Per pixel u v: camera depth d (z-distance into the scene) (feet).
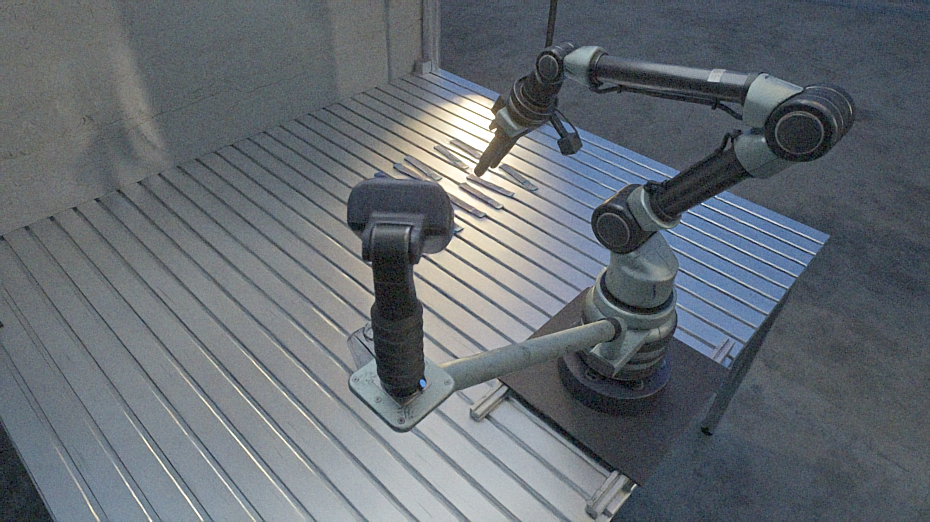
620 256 2.603
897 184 9.370
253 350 3.382
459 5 15.276
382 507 2.708
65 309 3.596
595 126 10.612
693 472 5.611
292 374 3.260
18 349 3.359
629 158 5.014
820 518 5.302
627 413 2.979
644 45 13.481
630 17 14.831
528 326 3.577
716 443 5.848
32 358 3.313
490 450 2.934
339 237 4.157
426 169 4.808
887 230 8.475
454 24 14.260
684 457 5.726
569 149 2.662
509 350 1.793
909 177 9.528
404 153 5.037
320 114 5.498
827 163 9.805
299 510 2.731
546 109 2.663
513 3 15.465
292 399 3.185
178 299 3.676
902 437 5.939
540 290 3.793
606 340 2.343
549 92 2.549
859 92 11.833
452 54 12.910
